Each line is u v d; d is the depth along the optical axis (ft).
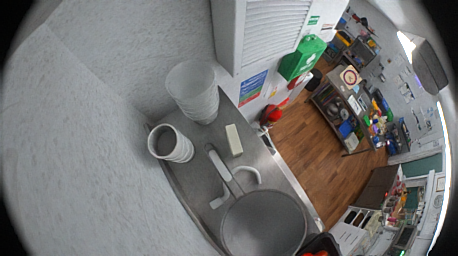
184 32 0.842
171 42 0.859
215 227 1.029
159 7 0.544
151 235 0.459
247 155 1.216
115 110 0.788
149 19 0.582
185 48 0.992
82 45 0.376
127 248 0.284
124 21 0.478
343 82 5.086
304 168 6.803
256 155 1.214
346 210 5.761
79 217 0.186
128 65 0.778
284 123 7.594
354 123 6.222
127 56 0.711
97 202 0.303
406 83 3.261
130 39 0.618
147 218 0.526
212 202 1.045
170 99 1.459
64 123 0.277
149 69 0.949
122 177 0.545
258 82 2.392
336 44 7.792
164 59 0.963
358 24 4.784
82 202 0.234
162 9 0.570
